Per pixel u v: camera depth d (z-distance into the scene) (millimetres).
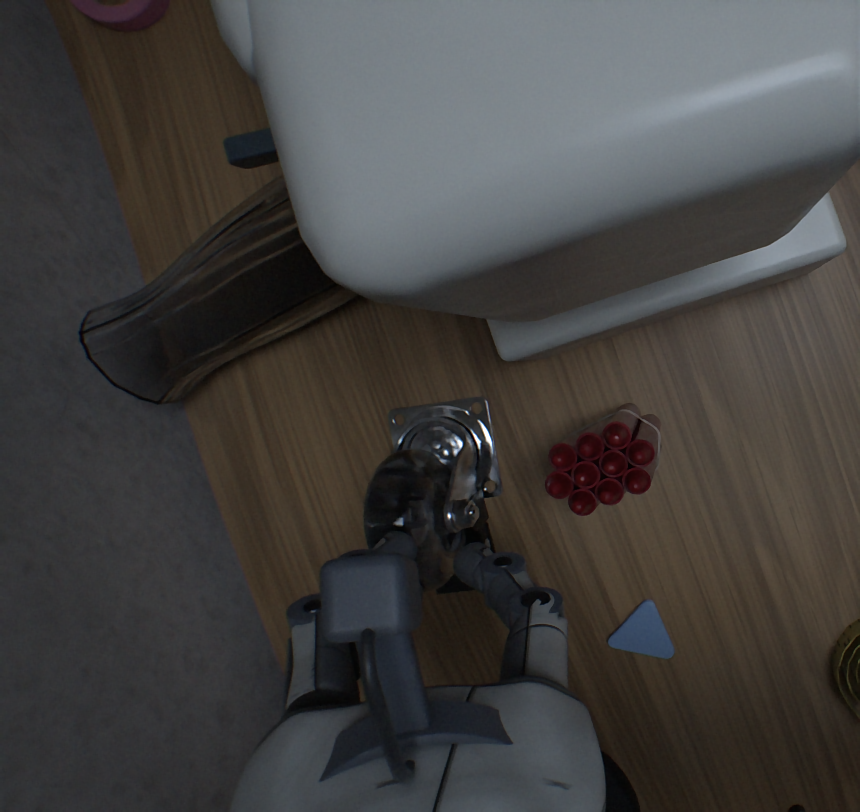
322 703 168
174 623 339
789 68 103
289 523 377
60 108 379
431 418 363
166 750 310
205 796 321
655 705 387
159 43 373
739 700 390
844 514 392
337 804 132
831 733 392
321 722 155
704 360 388
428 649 381
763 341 390
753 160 110
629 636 382
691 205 118
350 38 100
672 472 388
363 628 127
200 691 339
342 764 141
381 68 100
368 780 138
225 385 376
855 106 108
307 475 378
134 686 306
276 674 398
